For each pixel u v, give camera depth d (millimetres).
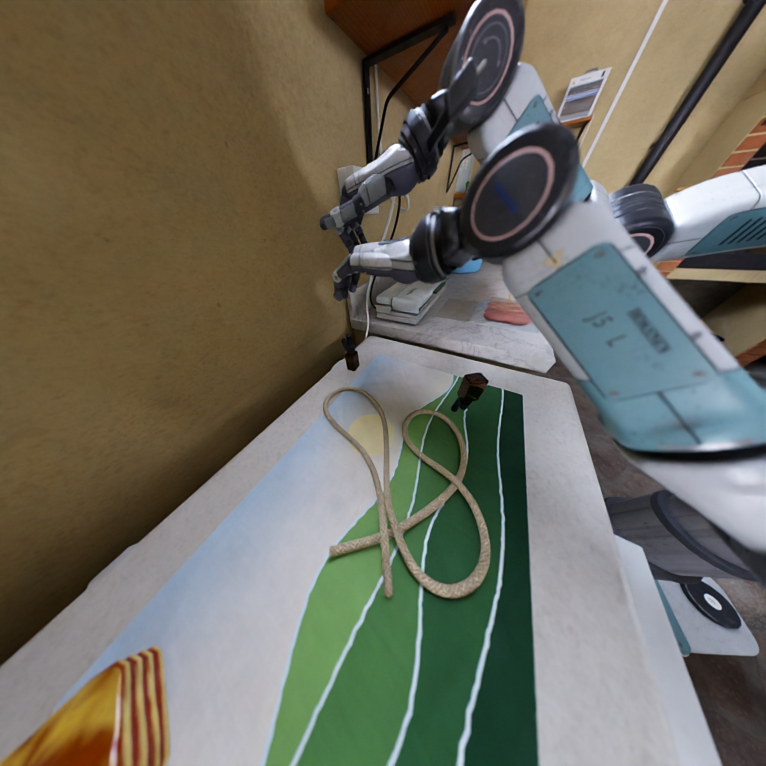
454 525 221
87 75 167
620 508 447
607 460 1034
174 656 165
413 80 455
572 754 126
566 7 1230
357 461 286
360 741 133
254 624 175
